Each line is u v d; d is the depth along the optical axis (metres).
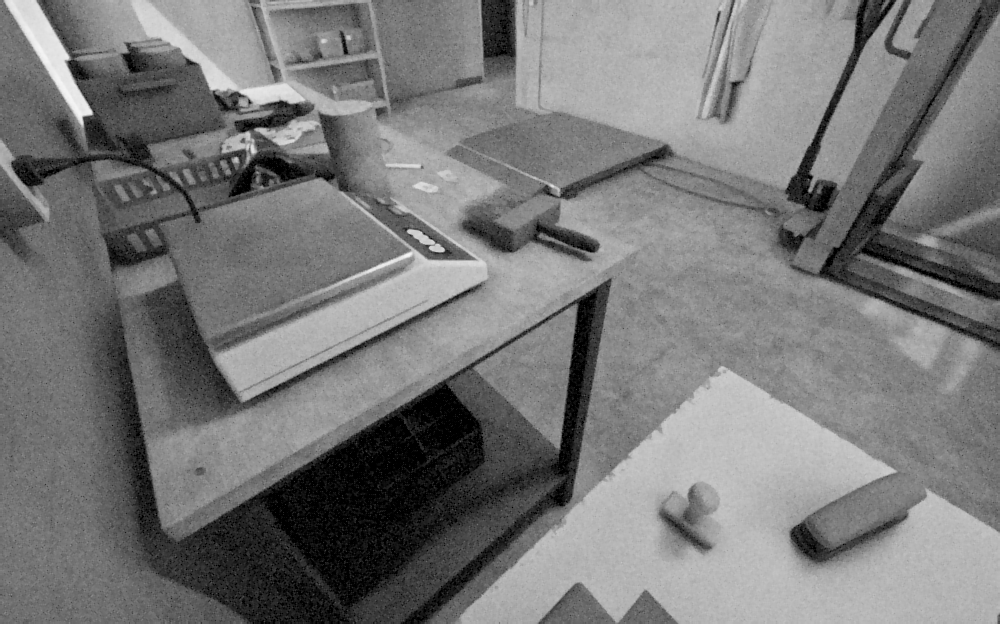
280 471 0.438
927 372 1.616
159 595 0.393
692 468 0.551
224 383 0.509
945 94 1.887
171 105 1.168
